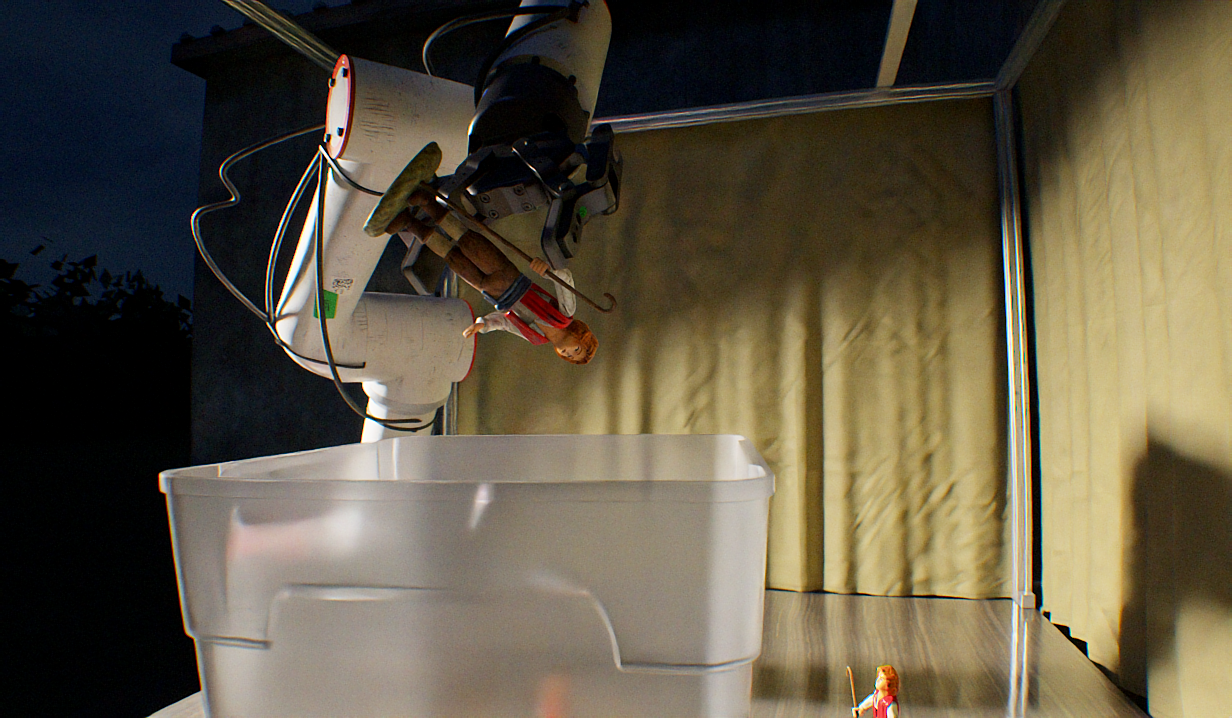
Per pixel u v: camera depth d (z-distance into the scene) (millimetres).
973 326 1446
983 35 1735
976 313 1445
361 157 541
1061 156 1194
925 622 1275
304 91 3255
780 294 1549
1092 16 992
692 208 1599
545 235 366
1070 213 1177
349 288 711
